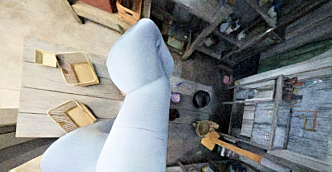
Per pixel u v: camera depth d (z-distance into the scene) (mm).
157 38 130
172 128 680
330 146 1072
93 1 905
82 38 1098
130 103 90
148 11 858
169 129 672
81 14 972
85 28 1102
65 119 432
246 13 1195
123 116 82
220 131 2052
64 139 114
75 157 105
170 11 1280
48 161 98
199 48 1556
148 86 101
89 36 1120
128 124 75
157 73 103
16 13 905
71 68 445
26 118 411
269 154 1549
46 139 751
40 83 420
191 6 778
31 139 651
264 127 1315
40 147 735
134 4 1070
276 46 1613
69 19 1046
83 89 478
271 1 965
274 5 972
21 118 406
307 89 1245
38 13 958
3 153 514
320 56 1195
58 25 1017
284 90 1196
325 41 1134
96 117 508
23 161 641
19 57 931
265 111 1323
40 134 431
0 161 513
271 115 1259
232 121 1753
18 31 917
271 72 1639
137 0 1090
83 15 981
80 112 477
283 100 1243
